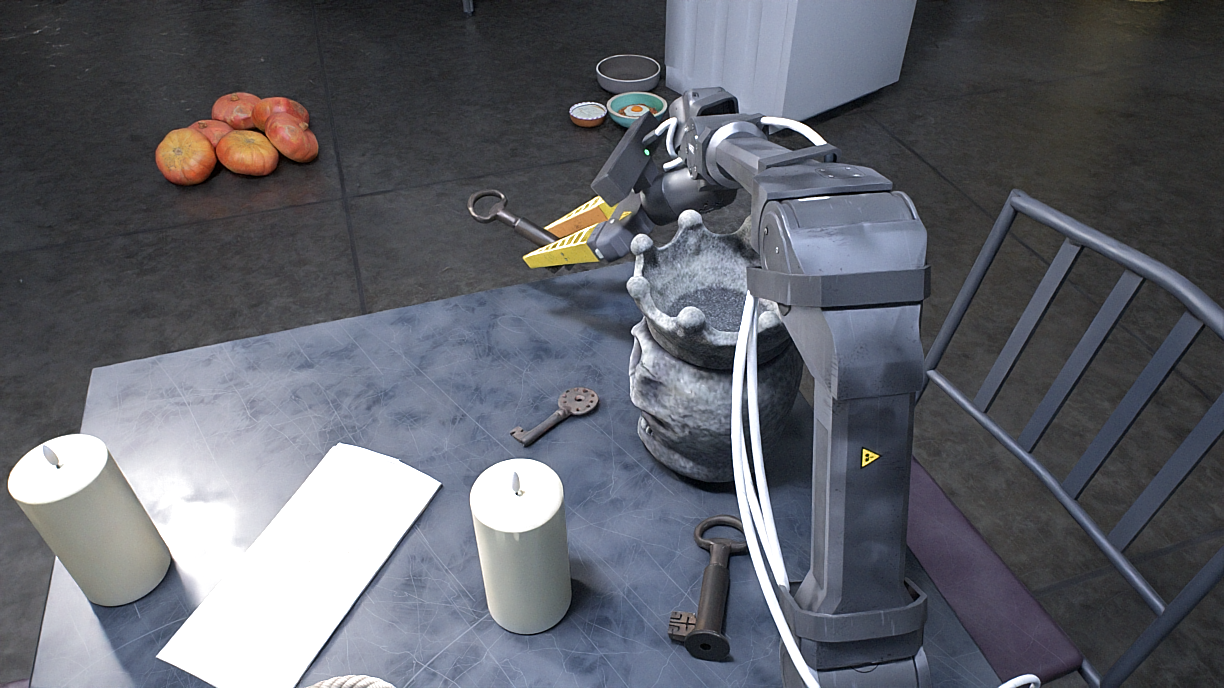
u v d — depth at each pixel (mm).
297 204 2607
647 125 864
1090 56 3407
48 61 3418
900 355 471
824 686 534
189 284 2307
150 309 2227
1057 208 2571
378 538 790
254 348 997
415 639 718
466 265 2367
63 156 2838
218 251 2423
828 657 532
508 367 970
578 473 853
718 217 2543
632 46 3504
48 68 3367
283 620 725
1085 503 1740
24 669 1482
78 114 3067
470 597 748
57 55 3462
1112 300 967
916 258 483
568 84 3235
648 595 749
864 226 487
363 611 738
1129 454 1838
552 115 3044
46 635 723
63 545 682
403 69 3344
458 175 2733
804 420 906
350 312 2214
